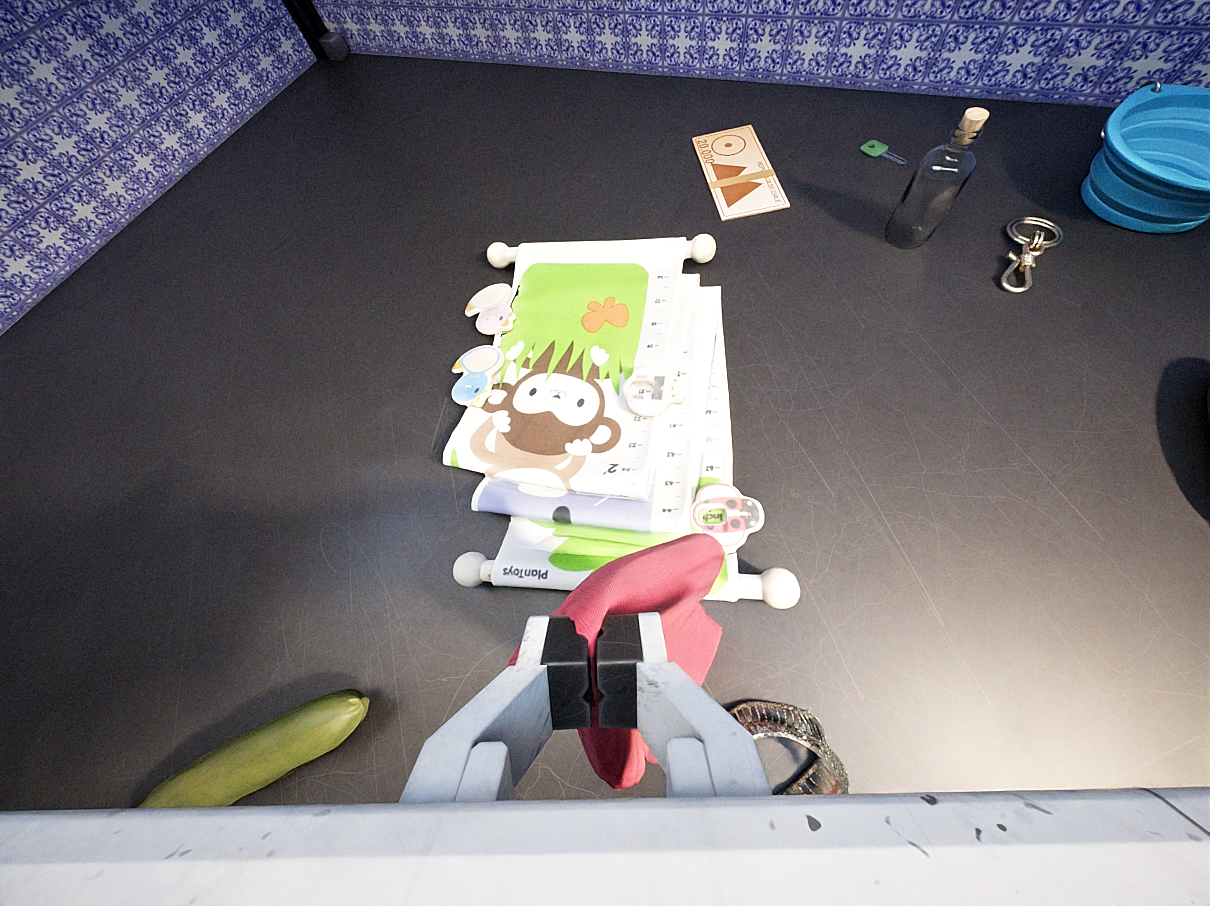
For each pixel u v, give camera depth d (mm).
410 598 316
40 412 455
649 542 291
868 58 467
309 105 661
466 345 412
